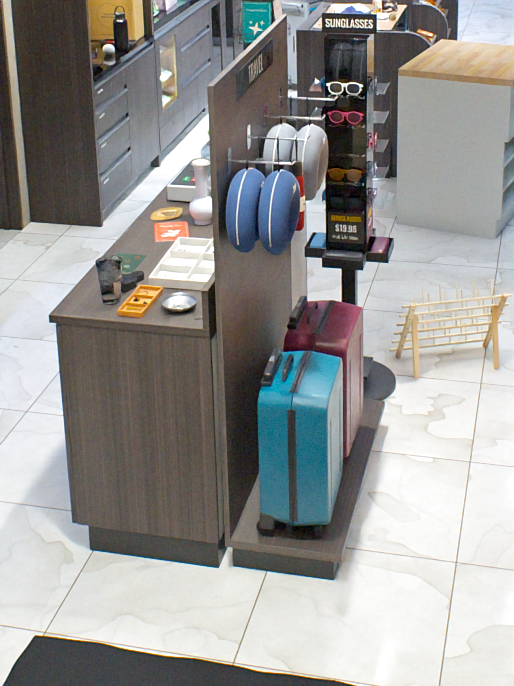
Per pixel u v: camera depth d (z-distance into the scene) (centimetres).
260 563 403.5
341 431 417.5
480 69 660.6
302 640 372.2
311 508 394.0
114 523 410.9
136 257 432.6
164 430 394.1
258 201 380.9
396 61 742.7
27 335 573.1
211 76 911.4
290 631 376.1
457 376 525.1
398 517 430.2
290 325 430.1
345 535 402.0
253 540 400.8
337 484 413.1
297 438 386.4
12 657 368.4
